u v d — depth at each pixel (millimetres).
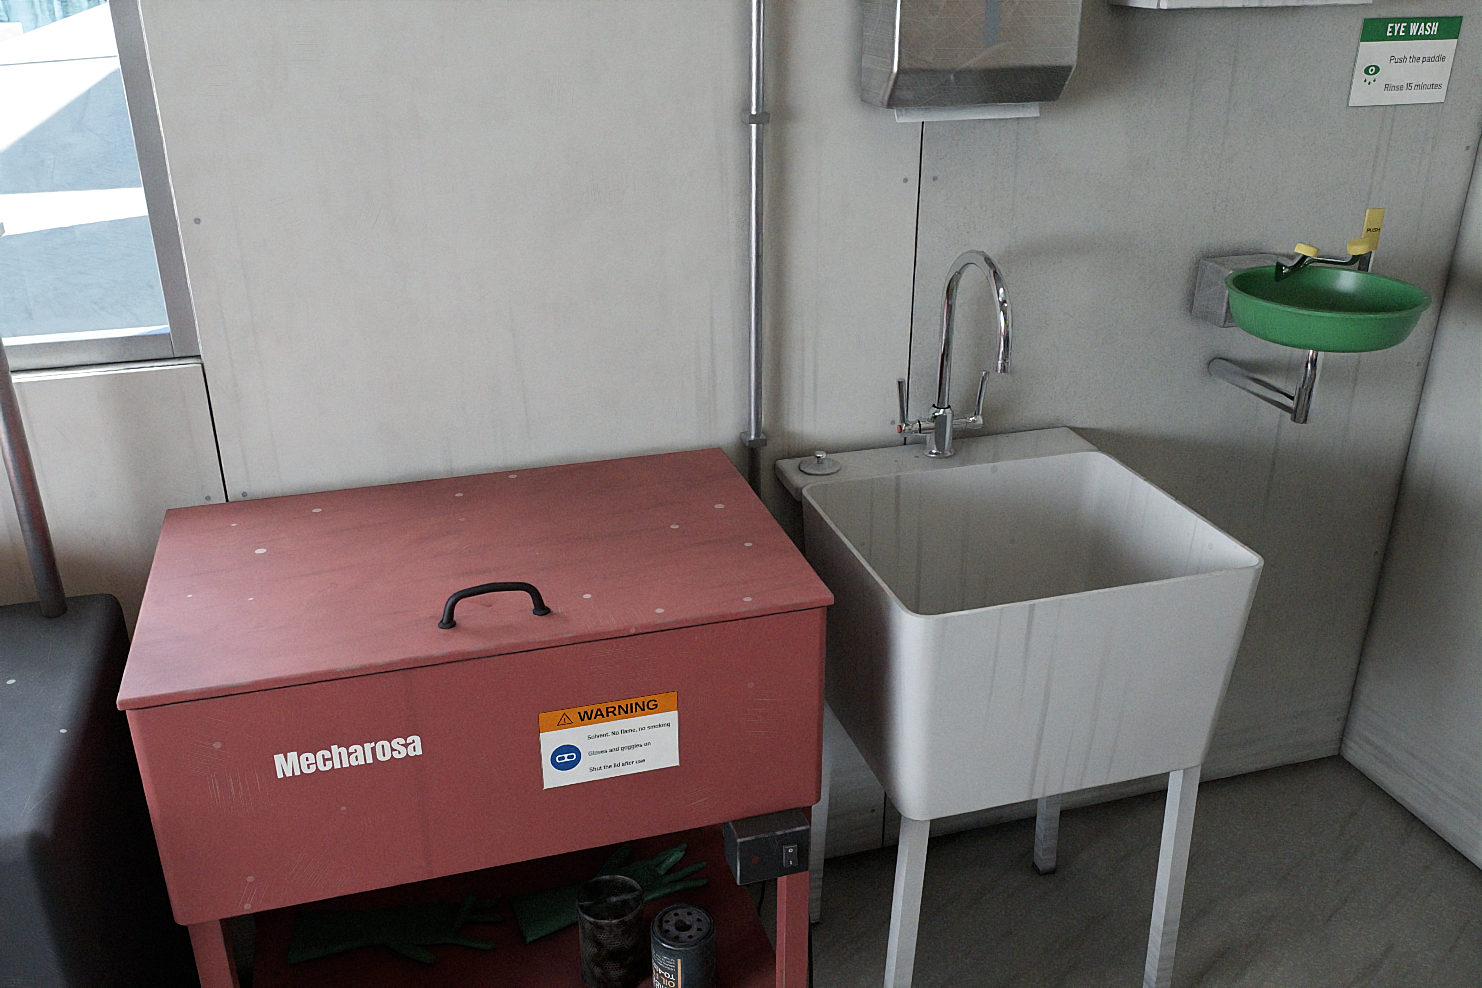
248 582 1591
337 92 1700
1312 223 2230
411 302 1836
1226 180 2146
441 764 1497
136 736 1376
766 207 1933
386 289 1819
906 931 1877
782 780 1654
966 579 2151
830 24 1852
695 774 1609
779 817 1668
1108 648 1734
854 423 2123
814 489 2009
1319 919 2341
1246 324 1993
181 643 1456
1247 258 2183
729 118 1864
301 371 1830
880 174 1965
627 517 1764
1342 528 2535
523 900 2057
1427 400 2447
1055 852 2435
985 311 2112
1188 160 2110
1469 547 2393
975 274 2079
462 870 1565
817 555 1959
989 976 2215
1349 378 2390
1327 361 2359
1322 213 2228
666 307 1950
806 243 1974
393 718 1455
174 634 1474
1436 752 2530
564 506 1797
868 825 2483
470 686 1467
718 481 1877
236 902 1490
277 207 1734
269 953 1972
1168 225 2148
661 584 1585
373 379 1864
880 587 1705
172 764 1399
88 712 1570
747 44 1830
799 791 1669
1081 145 2043
